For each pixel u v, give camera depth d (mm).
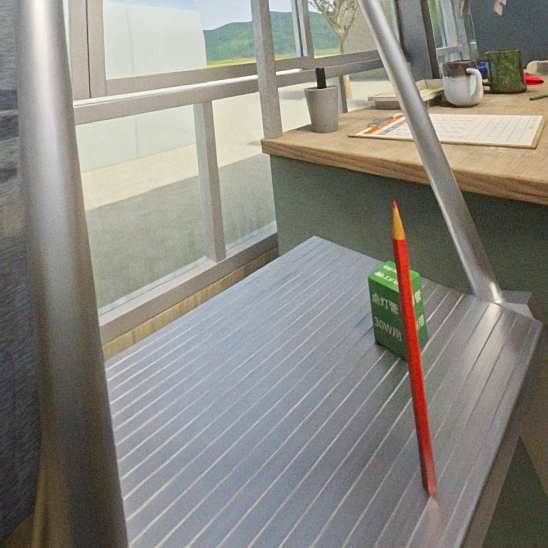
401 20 1810
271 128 718
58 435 118
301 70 1288
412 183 505
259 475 187
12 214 495
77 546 107
